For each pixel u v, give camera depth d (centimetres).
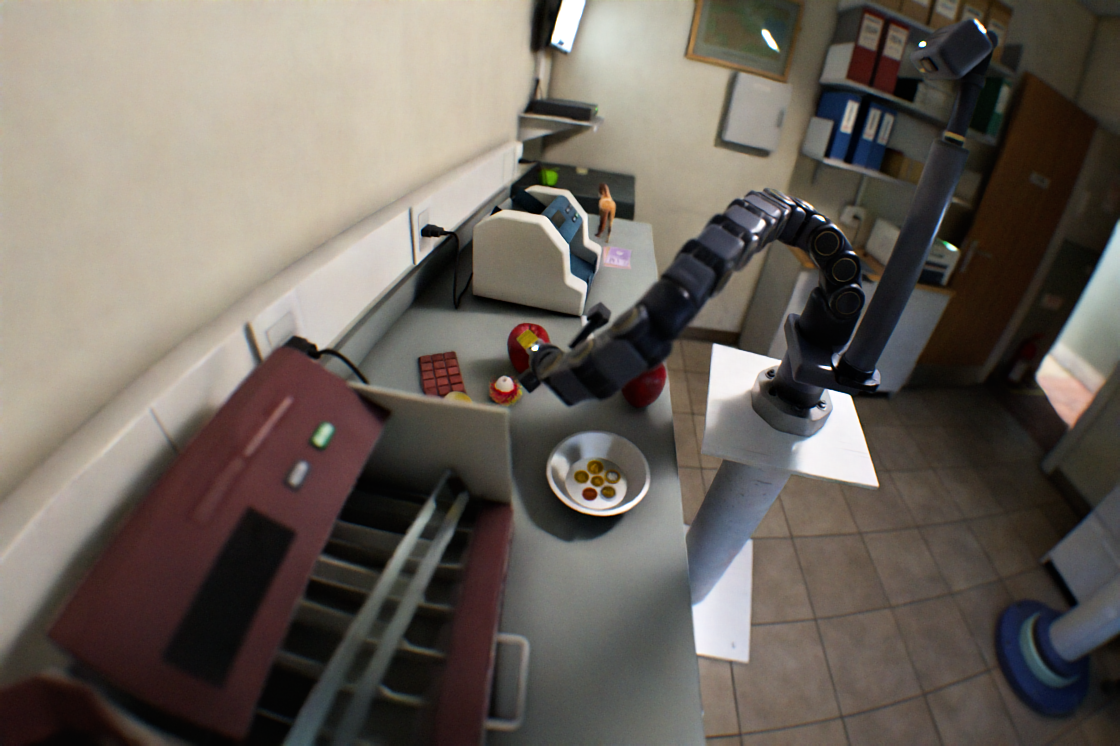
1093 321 287.4
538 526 44.7
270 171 36.9
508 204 95.4
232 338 30.0
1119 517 94.6
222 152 29.3
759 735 75.5
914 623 105.8
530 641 32.4
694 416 193.1
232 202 32.0
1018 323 237.2
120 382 19.8
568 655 31.9
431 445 35.3
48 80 10.7
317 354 37.9
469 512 40.1
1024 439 206.5
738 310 246.1
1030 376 287.1
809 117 194.4
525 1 118.1
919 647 97.5
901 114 192.4
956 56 36.9
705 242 44.2
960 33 35.8
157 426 20.8
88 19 12.2
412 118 68.9
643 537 46.0
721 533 89.7
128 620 9.0
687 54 178.9
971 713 73.9
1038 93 156.5
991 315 224.4
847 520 147.5
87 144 15.0
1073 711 64.1
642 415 65.6
